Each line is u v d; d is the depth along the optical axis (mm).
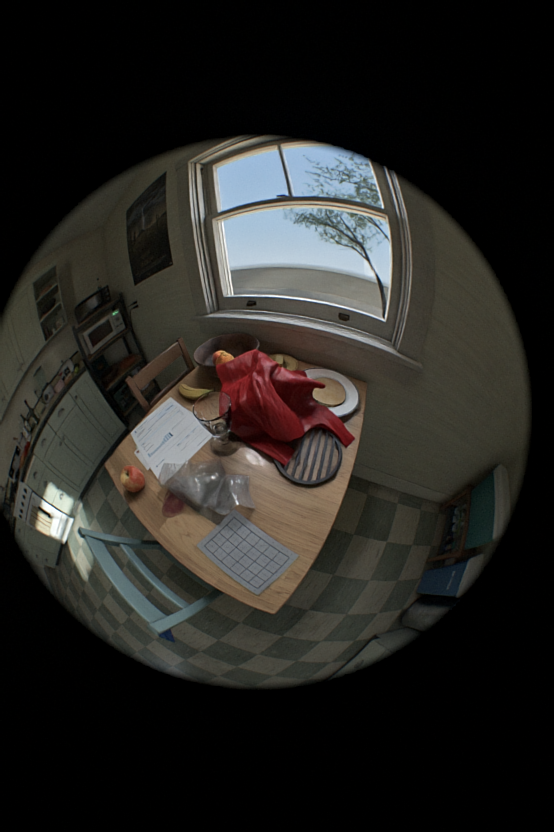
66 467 735
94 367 1196
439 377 368
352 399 513
